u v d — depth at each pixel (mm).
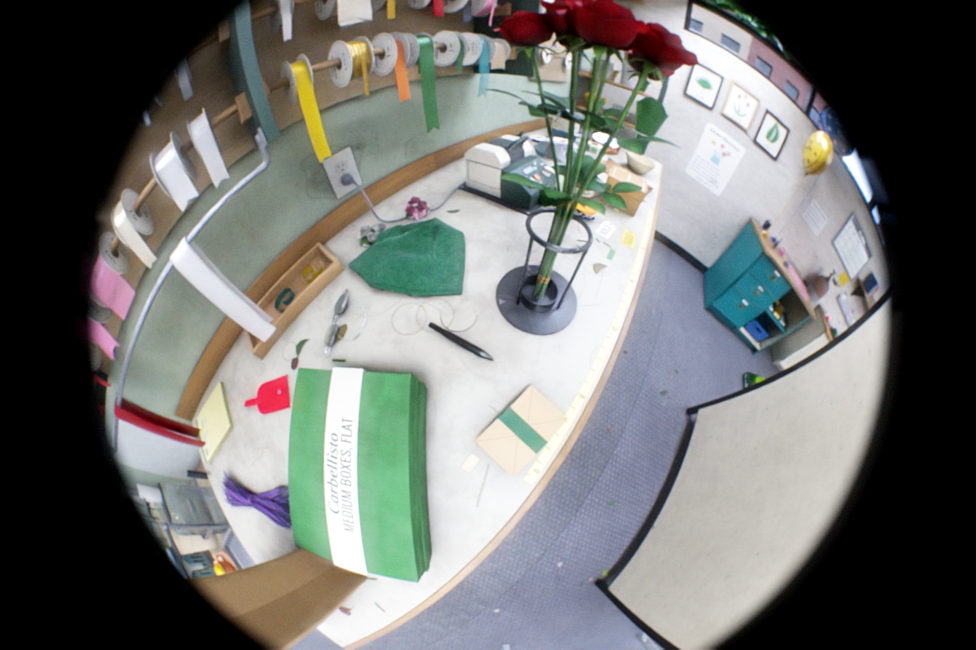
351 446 217
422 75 272
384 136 465
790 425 267
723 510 361
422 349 379
